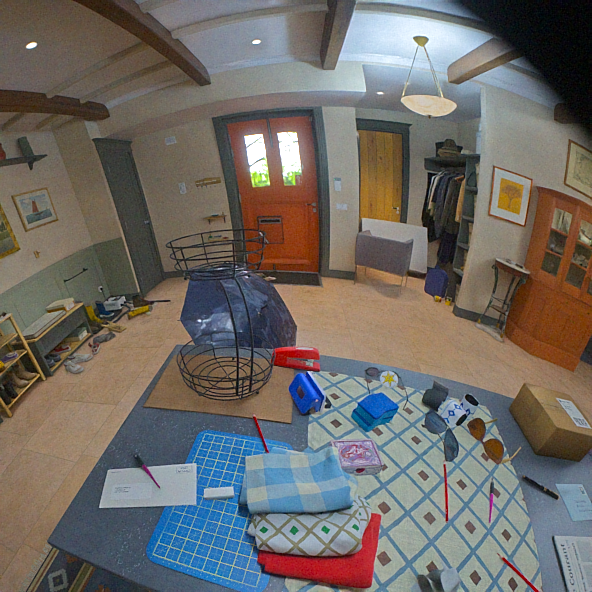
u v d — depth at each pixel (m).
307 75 0.907
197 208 3.186
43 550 1.530
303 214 2.694
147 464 0.687
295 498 0.463
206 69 1.195
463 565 0.303
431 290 2.229
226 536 0.514
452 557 0.323
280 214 2.854
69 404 2.420
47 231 2.672
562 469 0.244
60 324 2.811
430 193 1.759
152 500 0.612
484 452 0.396
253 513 0.502
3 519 1.765
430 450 0.465
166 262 4.118
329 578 0.386
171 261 4.068
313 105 1.361
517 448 0.351
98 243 3.309
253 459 0.589
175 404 0.798
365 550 0.382
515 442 0.362
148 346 2.735
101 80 1.266
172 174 2.882
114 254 3.385
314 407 0.629
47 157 2.229
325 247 2.779
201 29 0.582
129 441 0.756
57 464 1.960
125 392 2.299
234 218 3.078
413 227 2.277
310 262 3.176
